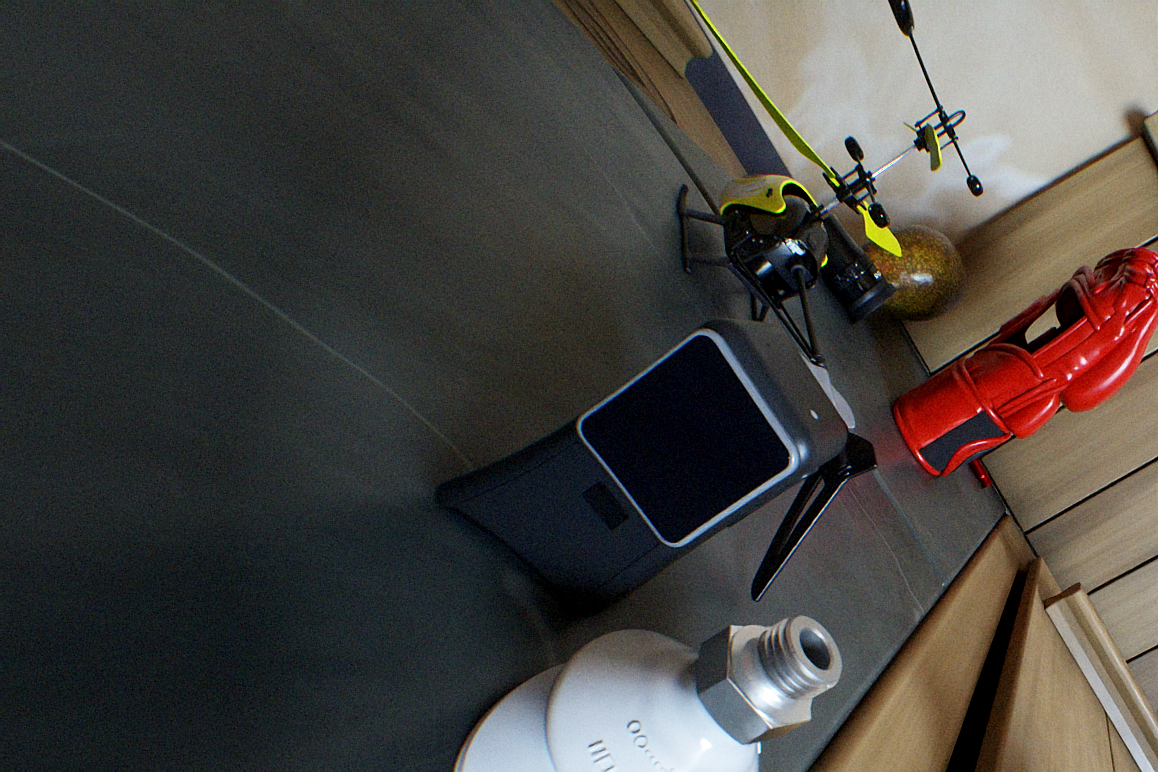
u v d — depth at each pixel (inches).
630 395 3.49
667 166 9.84
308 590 3.32
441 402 4.27
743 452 3.66
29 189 3.94
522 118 7.21
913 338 23.33
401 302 4.59
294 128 5.05
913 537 12.51
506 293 5.30
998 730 10.08
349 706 3.16
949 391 15.19
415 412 4.12
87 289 3.75
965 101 21.36
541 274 5.78
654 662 3.61
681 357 3.43
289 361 3.93
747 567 6.53
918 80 21.23
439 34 7.06
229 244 4.22
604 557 3.92
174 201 4.24
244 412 3.67
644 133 9.79
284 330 4.04
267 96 5.11
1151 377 23.57
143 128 4.44
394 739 3.18
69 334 3.59
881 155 21.89
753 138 21.85
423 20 7.01
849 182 22.17
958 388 15.11
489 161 6.29
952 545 14.62
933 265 17.36
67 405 3.42
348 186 4.99
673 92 17.21
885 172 22.06
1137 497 24.87
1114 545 25.44
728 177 12.43
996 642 22.97
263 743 3.02
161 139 4.45
